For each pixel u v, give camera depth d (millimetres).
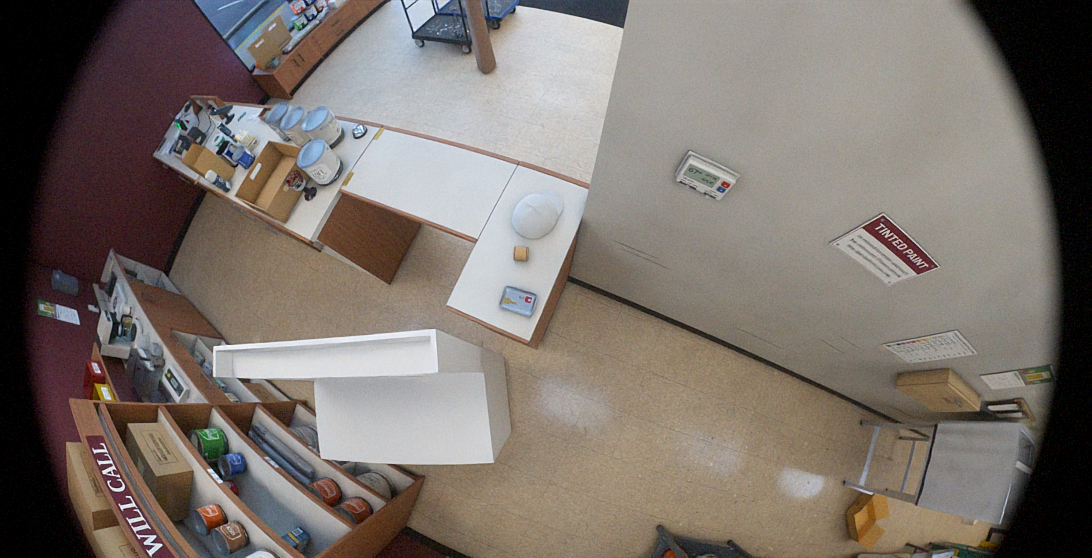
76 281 949
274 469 1086
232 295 2213
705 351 2087
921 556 1049
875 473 1773
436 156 1395
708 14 381
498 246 1287
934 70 190
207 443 957
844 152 464
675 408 2006
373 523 1204
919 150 325
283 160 1429
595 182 1038
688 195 887
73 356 636
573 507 1868
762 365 2053
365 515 1289
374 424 1290
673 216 1023
